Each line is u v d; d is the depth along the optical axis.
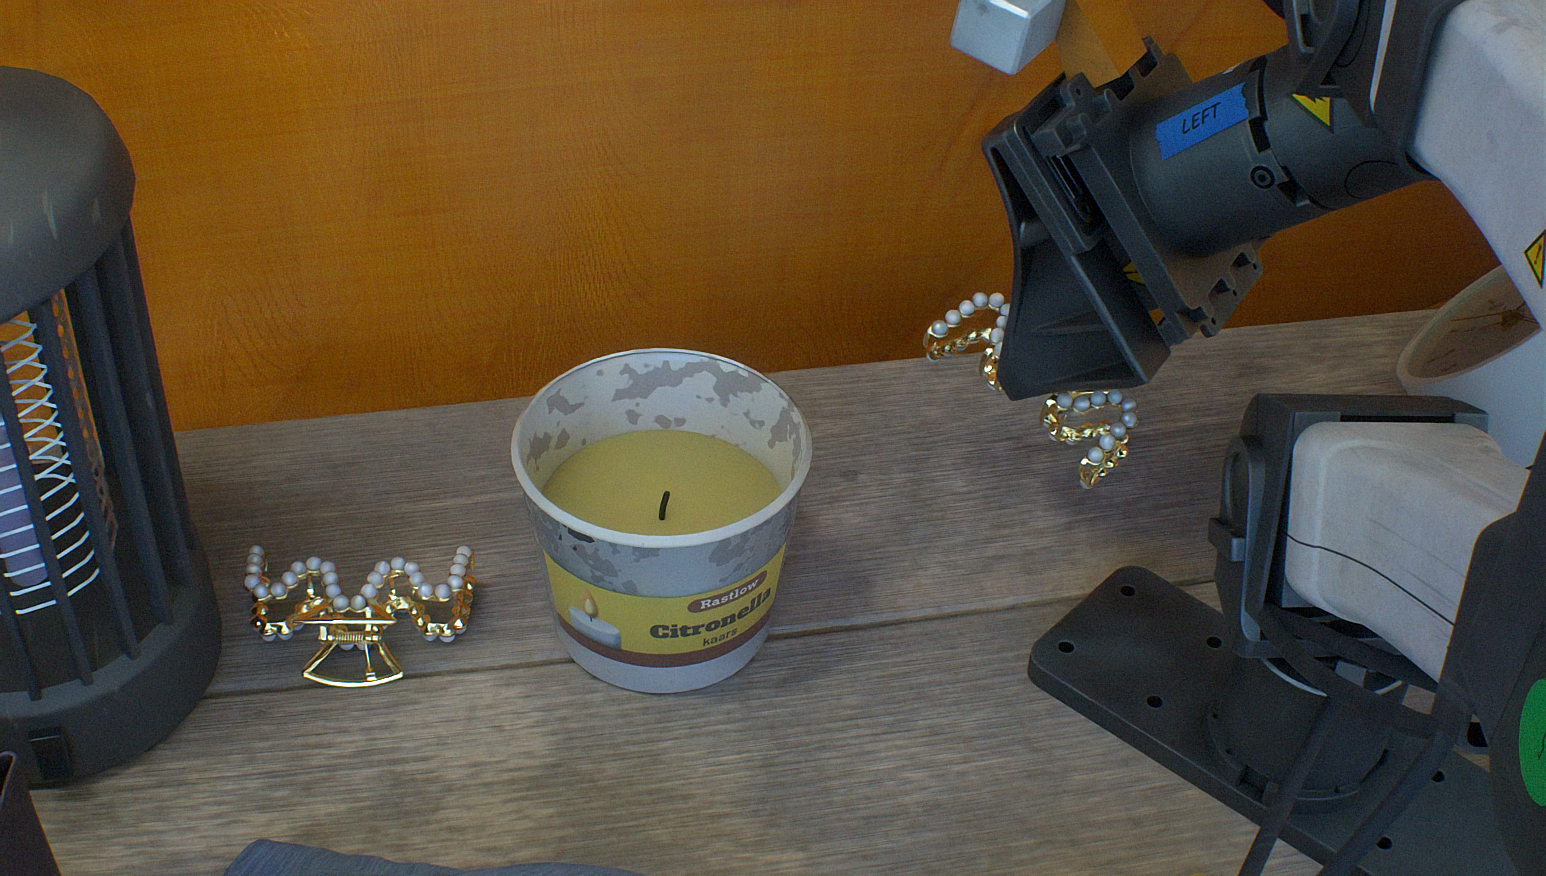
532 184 0.888
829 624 0.735
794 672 0.714
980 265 0.965
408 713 0.693
